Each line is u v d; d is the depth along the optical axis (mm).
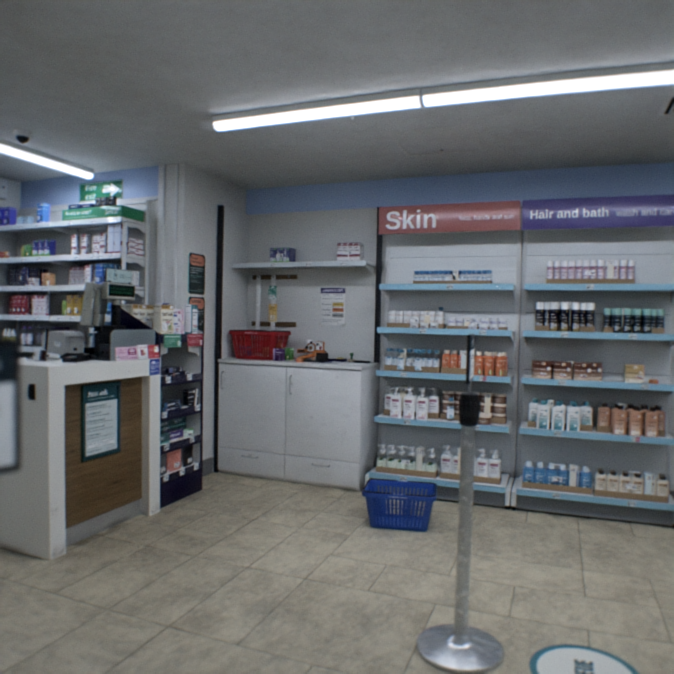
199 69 2515
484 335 4116
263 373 4323
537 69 2430
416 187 4327
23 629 2104
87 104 2934
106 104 2936
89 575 2599
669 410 3683
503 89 2545
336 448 4120
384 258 4429
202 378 3987
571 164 3852
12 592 2393
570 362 3655
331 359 4467
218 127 3102
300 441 4222
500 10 1973
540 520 3507
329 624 2239
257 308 4800
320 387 4156
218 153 3811
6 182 4471
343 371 4090
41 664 1889
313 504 3761
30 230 4433
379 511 3320
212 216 4398
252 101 2888
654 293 3708
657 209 3507
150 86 2704
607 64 2348
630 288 3534
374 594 2504
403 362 4072
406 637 2151
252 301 4837
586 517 3566
